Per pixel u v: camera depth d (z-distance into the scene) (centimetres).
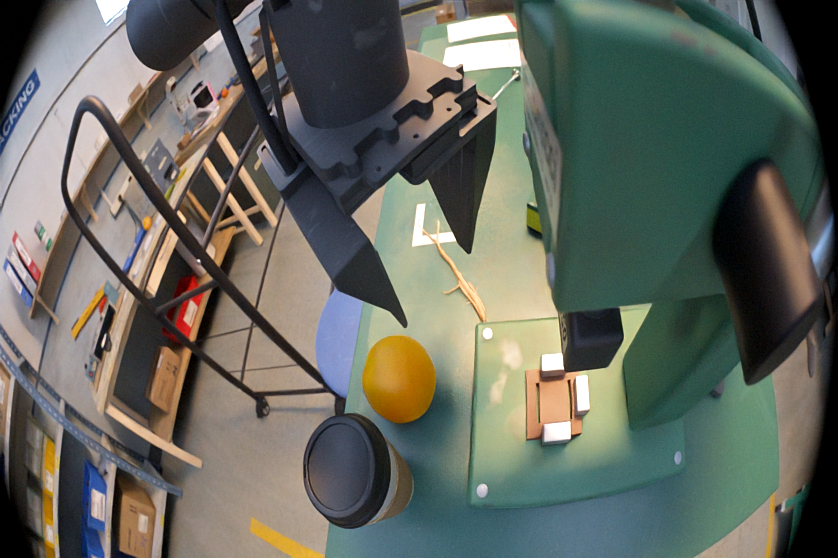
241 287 179.6
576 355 11.2
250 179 167.6
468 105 12.8
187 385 158.9
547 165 6.3
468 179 15.4
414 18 341.5
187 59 158.5
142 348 137.4
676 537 12.7
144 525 88.3
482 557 20.2
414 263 36.7
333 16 7.9
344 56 9.1
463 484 23.8
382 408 24.3
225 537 101.6
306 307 148.8
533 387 22.9
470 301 31.5
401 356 24.3
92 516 50.7
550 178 6.1
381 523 24.2
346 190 10.6
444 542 21.8
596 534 17.2
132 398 123.2
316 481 17.1
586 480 18.4
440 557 21.3
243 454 120.8
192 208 187.2
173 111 155.8
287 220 193.0
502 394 24.4
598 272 5.9
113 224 112.8
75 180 74.3
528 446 21.6
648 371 15.5
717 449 13.5
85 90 65.9
